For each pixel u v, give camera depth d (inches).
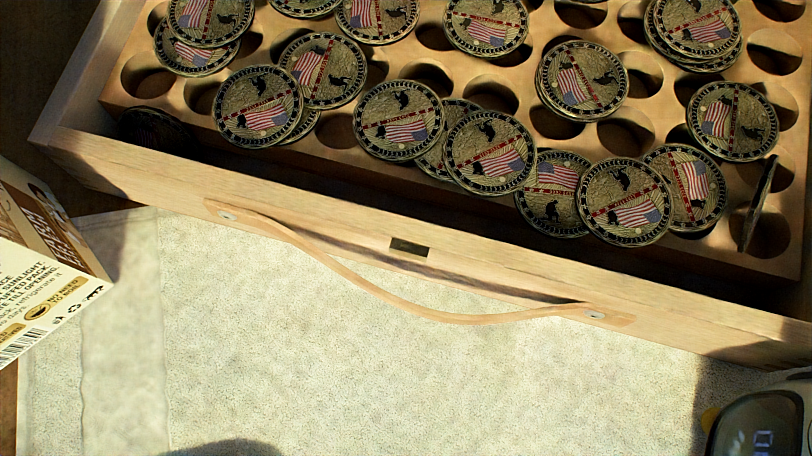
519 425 11.36
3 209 9.56
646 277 12.08
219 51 11.92
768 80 11.93
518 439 11.28
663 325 10.57
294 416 11.37
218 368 11.63
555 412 11.44
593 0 12.32
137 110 11.41
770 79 11.94
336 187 12.64
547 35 12.23
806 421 8.60
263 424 11.31
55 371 11.58
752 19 12.40
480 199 11.08
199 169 10.48
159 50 11.90
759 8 13.40
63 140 10.64
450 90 12.37
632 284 9.89
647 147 11.80
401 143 11.18
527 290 10.86
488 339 11.85
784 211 11.04
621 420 11.40
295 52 11.79
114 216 12.57
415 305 10.41
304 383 11.56
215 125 11.31
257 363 11.66
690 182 11.09
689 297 9.83
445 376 11.62
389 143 11.21
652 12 12.06
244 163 12.80
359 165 11.26
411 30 12.15
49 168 12.99
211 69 11.77
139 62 12.22
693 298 9.82
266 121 11.22
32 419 11.30
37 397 11.42
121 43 11.98
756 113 11.57
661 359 11.77
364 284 10.52
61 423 11.28
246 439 11.23
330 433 11.28
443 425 11.34
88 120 11.59
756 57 12.98
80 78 11.06
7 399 11.49
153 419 11.32
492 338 11.86
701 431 11.36
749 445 9.48
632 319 10.42
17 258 9.36
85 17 14.20
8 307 10.19
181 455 11.13
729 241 10.84
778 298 11.23
